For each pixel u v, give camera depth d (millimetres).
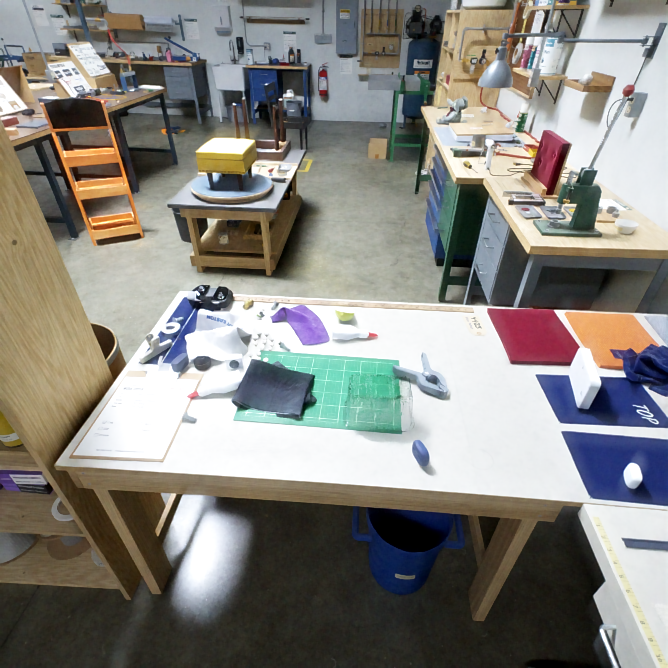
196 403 1183
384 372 1292
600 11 2529
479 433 1112
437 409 1177
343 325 1416
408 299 3083
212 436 1091
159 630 1420
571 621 1460
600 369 1323
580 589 1540
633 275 2054
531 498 967
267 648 1382
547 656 1381
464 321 1521
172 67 7221
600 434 1116
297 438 1089
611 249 1705
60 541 1554
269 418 1138
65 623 1437
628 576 838
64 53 7326
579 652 1392
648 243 1740
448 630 1429
